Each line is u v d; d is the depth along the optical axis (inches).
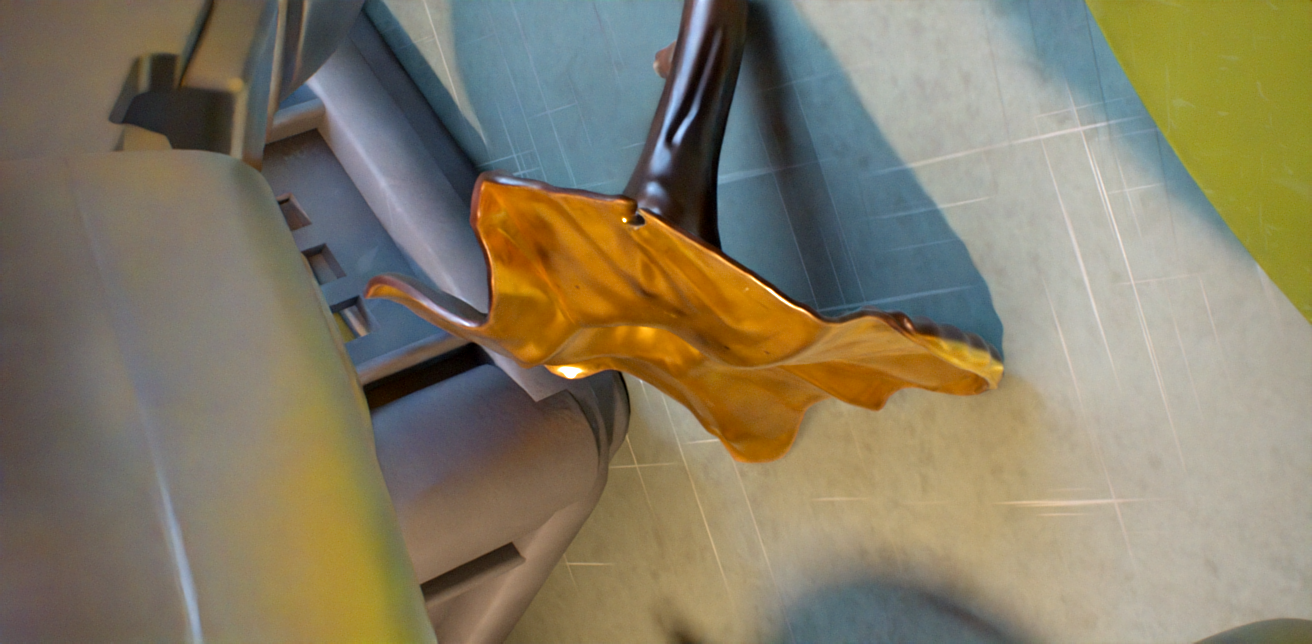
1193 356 10.07
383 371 12.80
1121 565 10.88
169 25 6.85
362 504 4.98
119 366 4.98
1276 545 10.02
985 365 10.65
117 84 6.38
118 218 5.47
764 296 9.91
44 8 6.80
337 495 4.94
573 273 10.52
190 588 4.57
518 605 14.52
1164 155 9.82
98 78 6.39
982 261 10.98
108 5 6.91
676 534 13.93
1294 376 9.63
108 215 5.48
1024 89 10.38
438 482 12.45
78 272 5.23
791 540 13.00
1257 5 8.28
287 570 4.71
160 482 4.74
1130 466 10.62
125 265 5.31
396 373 12.93
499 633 14.84
